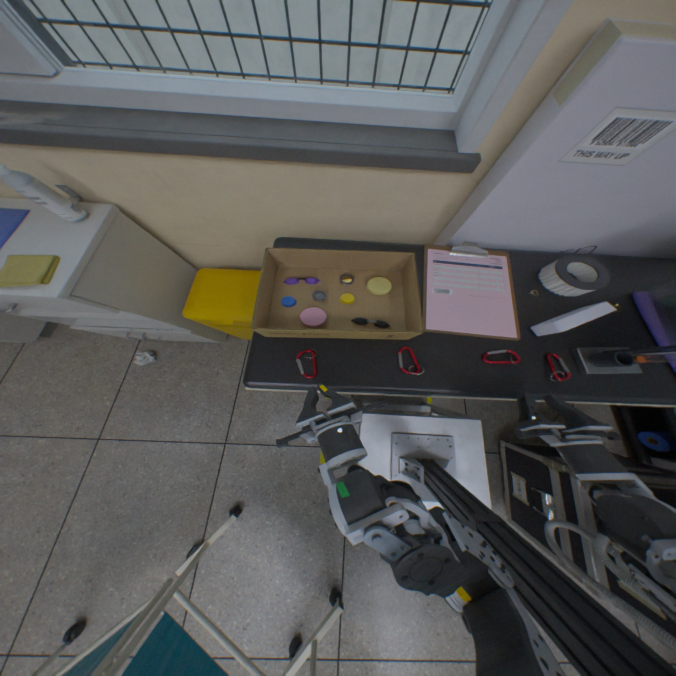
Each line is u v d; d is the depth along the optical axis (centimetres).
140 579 94.4
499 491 110.8
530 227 54.5
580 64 28.8
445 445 75.0
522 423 34.3
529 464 94.7
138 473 107.8
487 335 48.8
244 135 43.1
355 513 21.7
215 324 90.7
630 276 56.5
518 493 97.4
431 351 47.3
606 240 58.3
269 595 94.2
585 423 33.3
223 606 92.5
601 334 50.3
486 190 46.3
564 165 38.6
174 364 127.1
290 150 43.0
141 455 110.6
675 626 52.6
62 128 41.8
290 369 44.8
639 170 39.0
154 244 74.8
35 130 41.4
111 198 60.4
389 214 62.0
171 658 59.8
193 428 115.7
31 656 85.6
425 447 74.5
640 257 59.3
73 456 109.3
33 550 96.4
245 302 83.0
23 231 55.6
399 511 21.0
